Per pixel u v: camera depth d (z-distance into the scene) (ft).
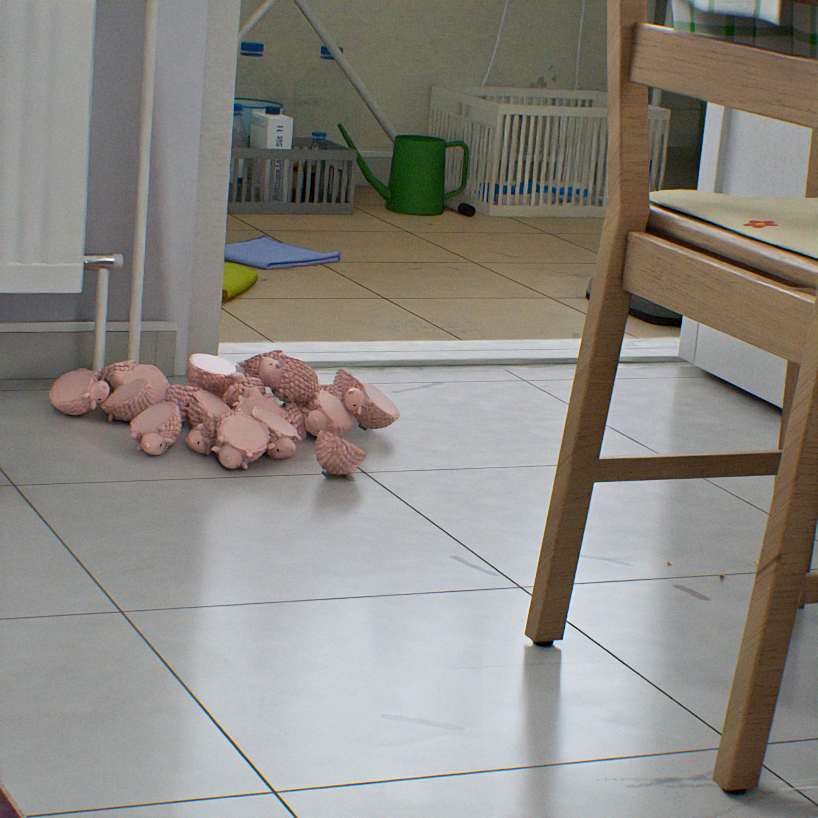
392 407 9.933
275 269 13.534
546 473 9.504
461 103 17.410
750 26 6.456
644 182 7.080
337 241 14.683
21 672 6.776
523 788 6.242
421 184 15.986
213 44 10.427
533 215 16.405
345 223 15.417
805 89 6.067
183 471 9.067
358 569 8.021
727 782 6.295
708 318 6.656
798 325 6.222
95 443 9.368
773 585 6.172
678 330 12.747
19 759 6.147
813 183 7.609
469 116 17.247
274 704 6.696
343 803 6.043
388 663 7.116
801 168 10.705
